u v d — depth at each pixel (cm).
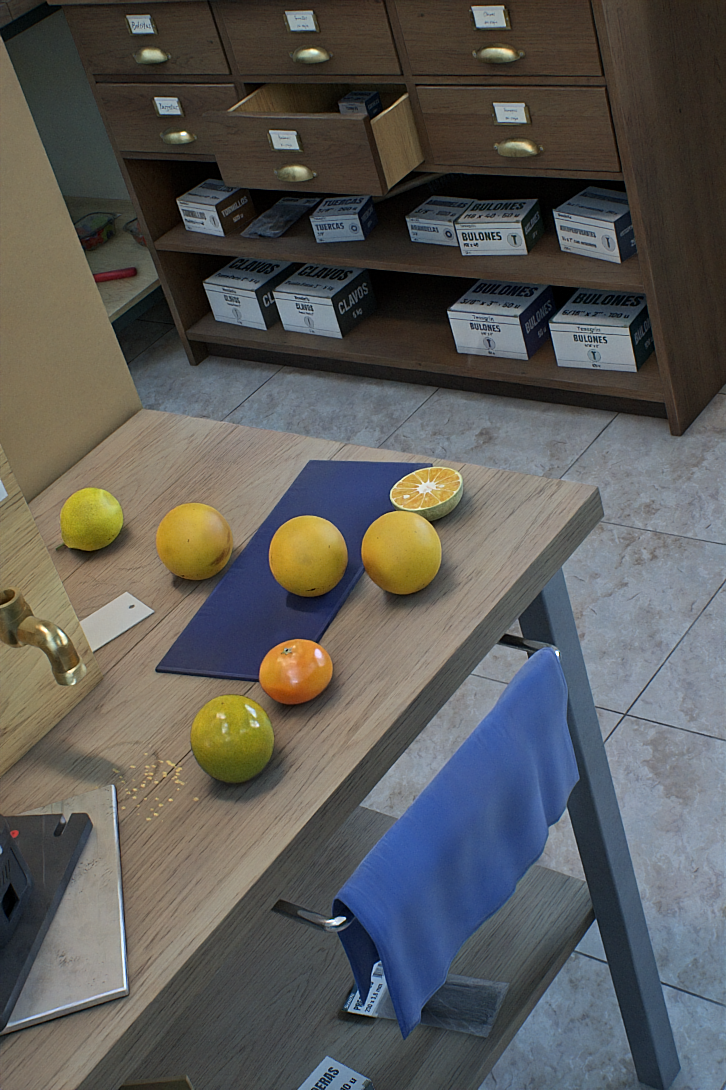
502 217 324.1
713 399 326.7
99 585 168.6
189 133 347.7
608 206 312.7
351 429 352.8
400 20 299.1
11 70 175.0
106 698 153.1
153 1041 123.2
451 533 160.2
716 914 225.4
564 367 332.4
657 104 292.2
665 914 227.6
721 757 248.6
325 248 350.8
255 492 175.3
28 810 143.2
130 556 171.5
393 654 147.6
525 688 145.6
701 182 309.0
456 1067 179.0
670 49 292.6
